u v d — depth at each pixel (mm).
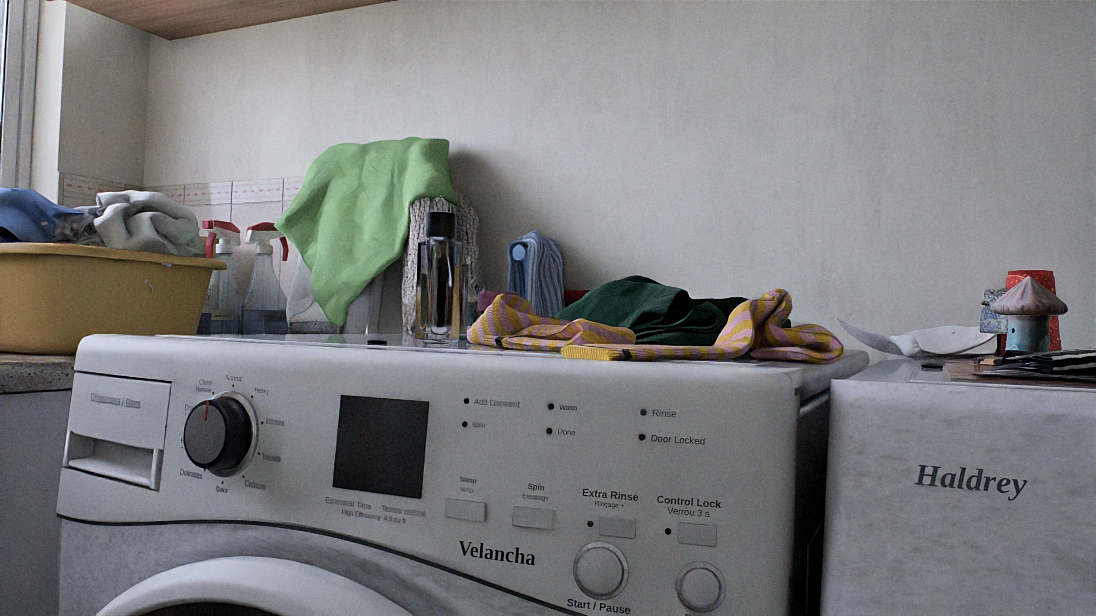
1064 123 1167
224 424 628
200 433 639
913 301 1246
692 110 1403
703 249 1388
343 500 599
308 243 1596
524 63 1545
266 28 1826
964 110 1224
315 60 1762
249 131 1838
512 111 1553
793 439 523
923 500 472
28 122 1814
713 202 1383
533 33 1539
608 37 1474
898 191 1260
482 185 1575
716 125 1385
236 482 646
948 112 1233
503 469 556
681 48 1415
